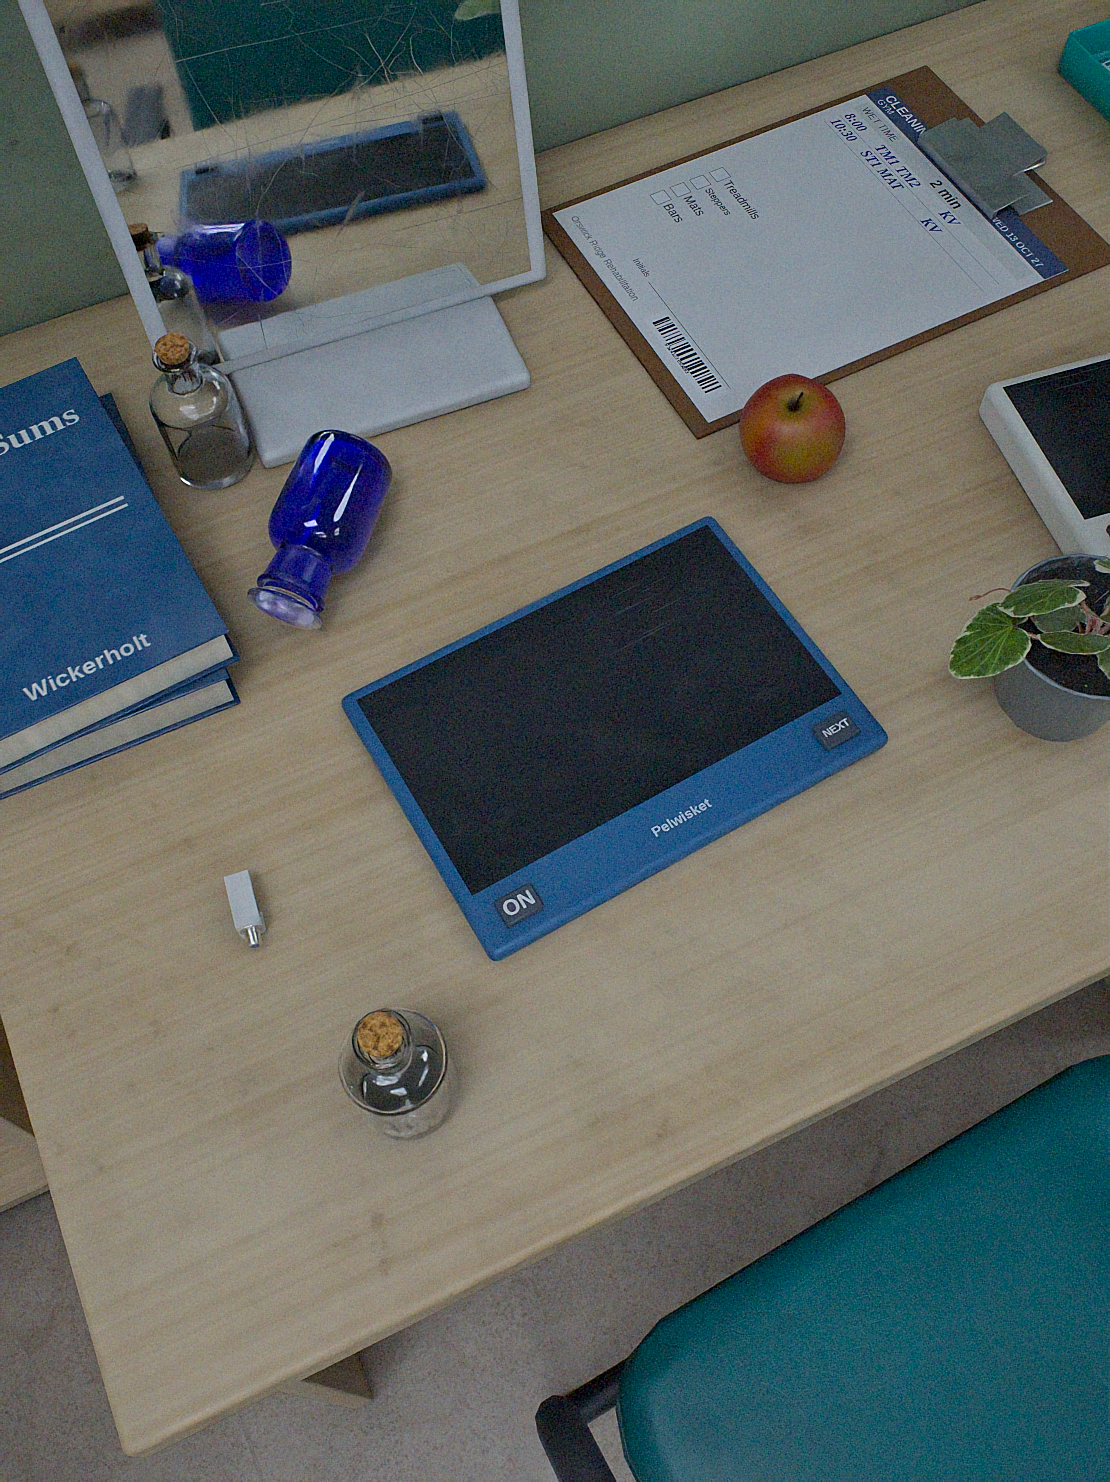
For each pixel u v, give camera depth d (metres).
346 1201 0.640
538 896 0.692
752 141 0.974
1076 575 0.719
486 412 0.866
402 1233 0.632
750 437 0.801
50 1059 0.676
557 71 0.936
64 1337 1.301
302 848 0.726
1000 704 0.753
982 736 0.747
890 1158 1.358
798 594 0.794
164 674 0.728
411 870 0.718
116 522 0.757
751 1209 1.339
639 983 0.686
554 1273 1.316
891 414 0.856
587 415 0.863
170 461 0.854
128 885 0.719
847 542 0.810
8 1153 1.308
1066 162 0.960
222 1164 0.649
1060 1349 0.858
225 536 0.825
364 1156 0.649
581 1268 1.318
